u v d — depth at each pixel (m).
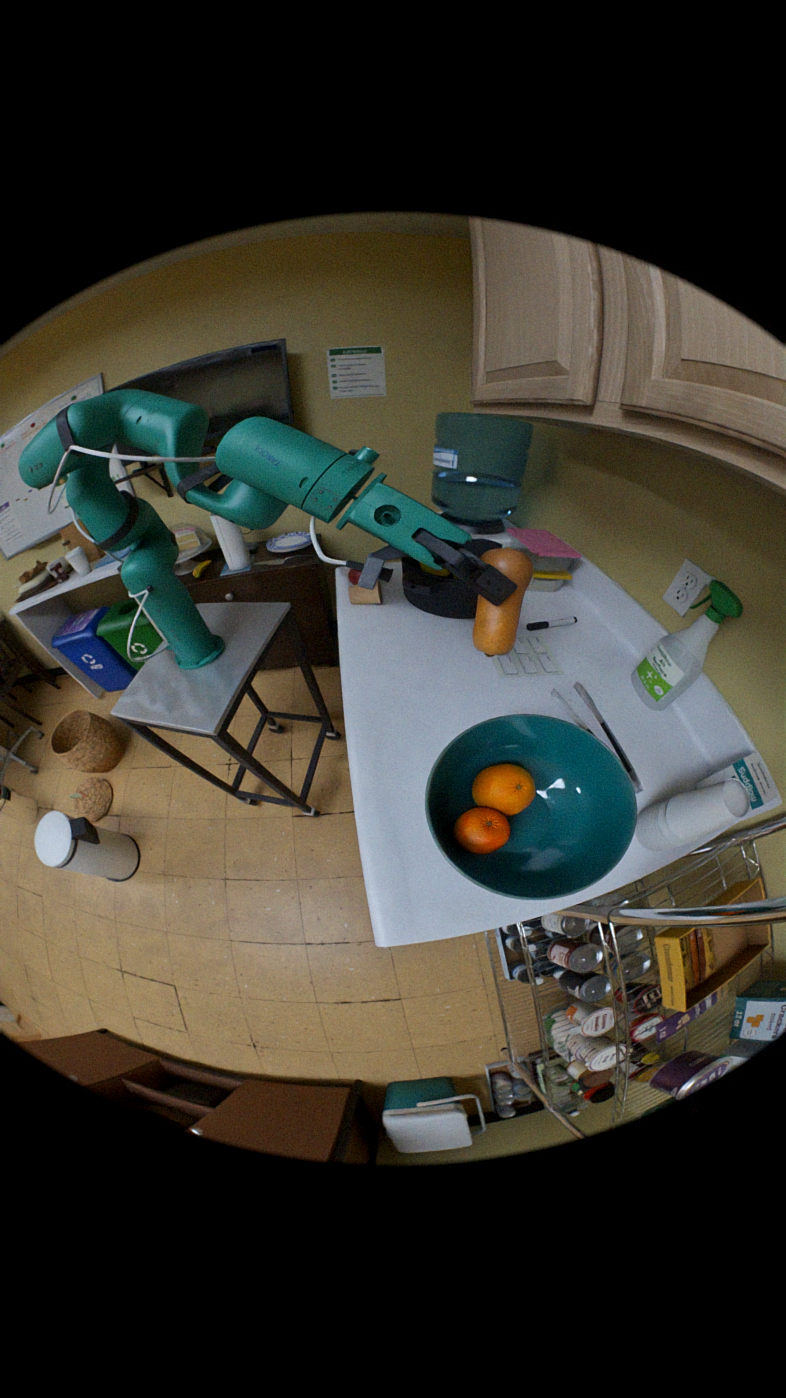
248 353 0.503
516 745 0.401
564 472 0.652
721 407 0.070
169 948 0.757
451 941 0.870
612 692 0.522
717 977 0.126
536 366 0.222
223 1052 0.406
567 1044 0.249
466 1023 0.602
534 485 0.809
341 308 0.419
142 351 0.356
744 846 0.302
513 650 0.593
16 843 0.893
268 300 0.313
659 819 0.309
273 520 0.311
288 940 0.863
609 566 0.630
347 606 0.690
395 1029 0.595
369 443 1.034
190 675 0.626
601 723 0.464
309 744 1.456
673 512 0.395
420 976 0.771
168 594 0.490
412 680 0.545
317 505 0.235
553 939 0.684
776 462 0.067
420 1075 0.400
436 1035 0.567
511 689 0.529
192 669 0.638
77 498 0.270
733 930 0.183
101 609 1.340
